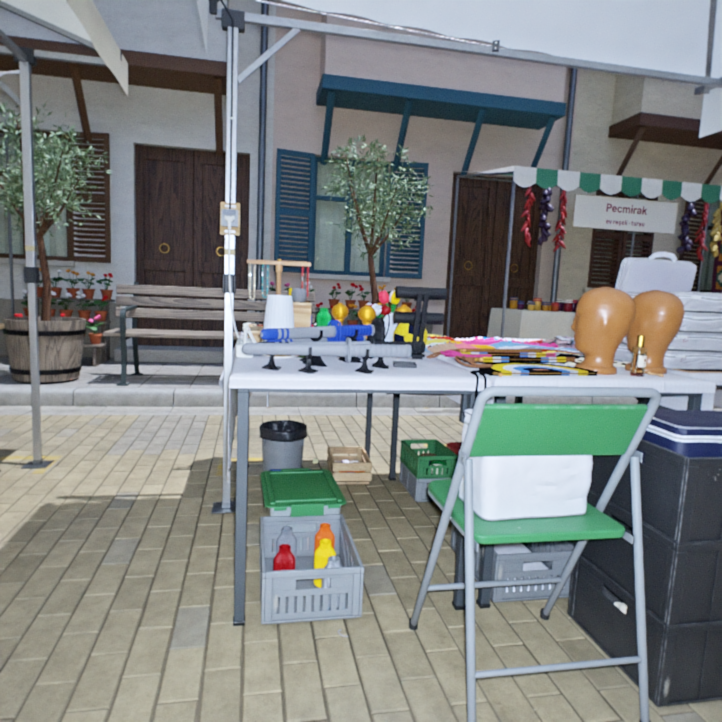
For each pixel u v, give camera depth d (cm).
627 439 132.3
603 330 179.7
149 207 616.1
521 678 144.4
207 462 308.0
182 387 462.6
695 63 262.2
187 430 373.7
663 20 234.4
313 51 615.1
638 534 131.0
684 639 134.2
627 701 137.9
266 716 127.7
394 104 608.0
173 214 621.8
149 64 534.1
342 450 308.3
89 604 168.6
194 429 376.7
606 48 249.0
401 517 245.0
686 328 197.0
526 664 150.0
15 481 267.2
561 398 509.5
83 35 267.1
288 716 128.0
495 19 229.6
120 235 603.3
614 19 232.0
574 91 667.3
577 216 517.0
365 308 212.0
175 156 612.4
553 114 617.6
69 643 150.2
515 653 154.5
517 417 122.8
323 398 466.8
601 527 132.5
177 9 534.9
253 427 389.1
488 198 688.4
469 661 120.7
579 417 125.7
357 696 135.4
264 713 128.6
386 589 184.8
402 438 377.7
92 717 125.2
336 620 166.2
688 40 246.7
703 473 128.6
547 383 167.2
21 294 592.8
